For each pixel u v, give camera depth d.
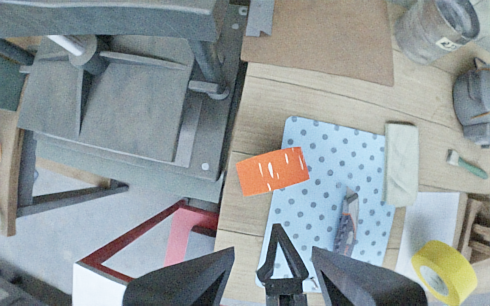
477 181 0.388
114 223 1.243
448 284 0.263
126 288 0.062
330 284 0.098
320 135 0.382
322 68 0.389
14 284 1.121
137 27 0.185
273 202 0.374
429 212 0.381
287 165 0.281
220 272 0.105
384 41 0.396
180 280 0.073
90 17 0.166
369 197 0.378
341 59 0.391
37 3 0.137
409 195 0.367
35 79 0.366
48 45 0.371
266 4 0.380
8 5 0.131
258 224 0.376
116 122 0.364
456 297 0.250
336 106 0.390
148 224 0.678
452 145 0.391
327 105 0.390
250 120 0.385
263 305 0.921
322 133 0.382
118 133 0.363
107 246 0.451
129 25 0.181
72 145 0.468
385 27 0.399
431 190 0.385
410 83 0.396
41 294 1.188
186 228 1.036
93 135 0.362
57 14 0.156
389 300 0.052
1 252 1.195
